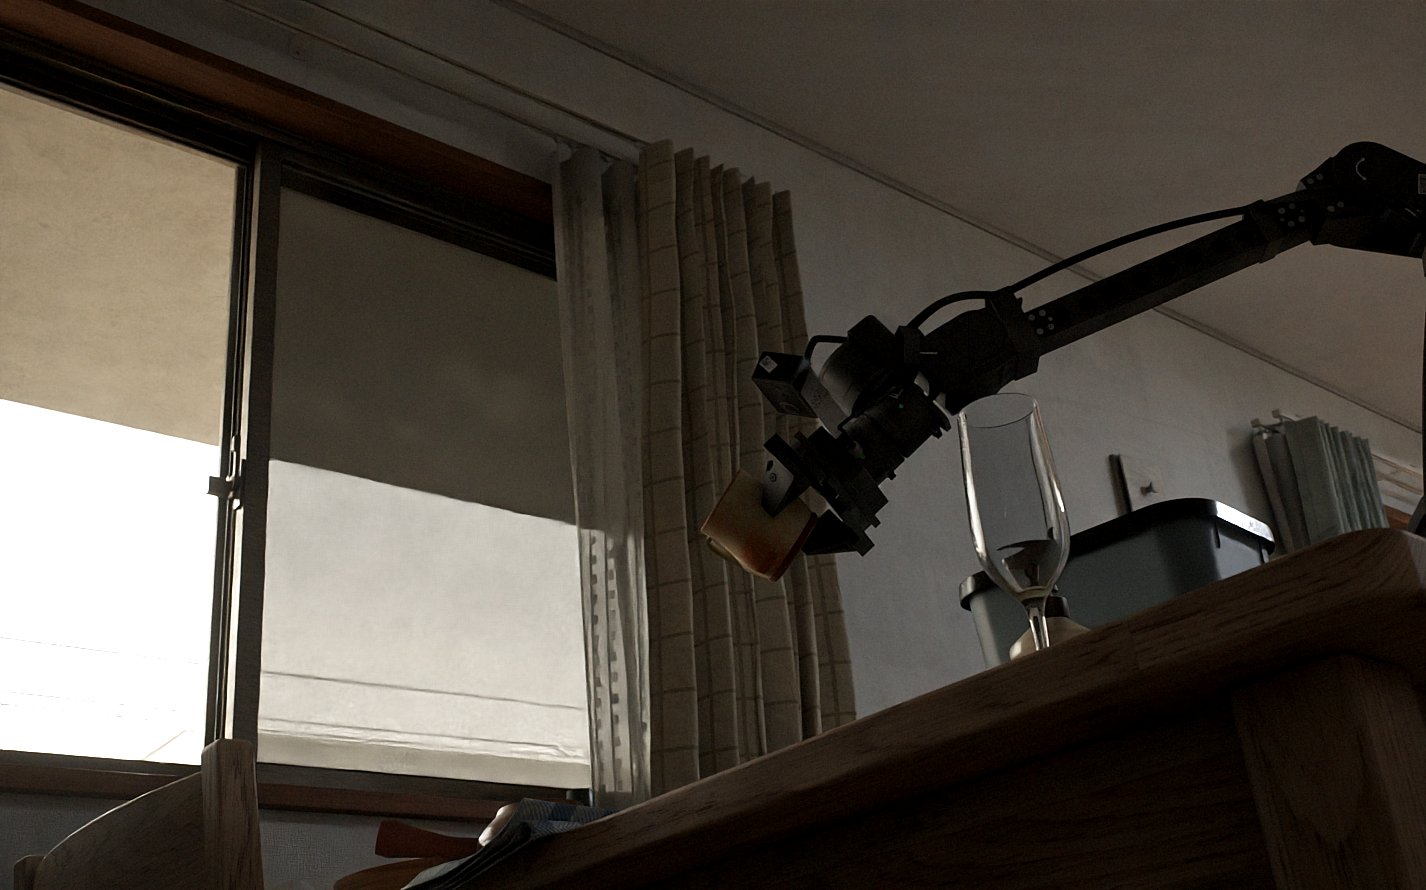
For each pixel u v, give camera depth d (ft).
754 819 2.621
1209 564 4.273
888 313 9.879
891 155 10.290
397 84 7.724
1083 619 4.439
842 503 4.275
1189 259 4.504
